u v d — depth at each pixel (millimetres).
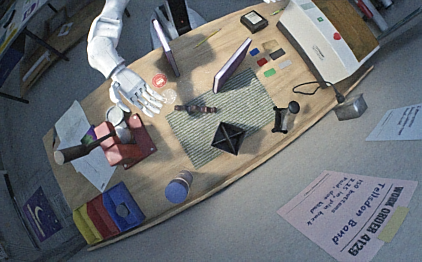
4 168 1392
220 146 661
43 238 571
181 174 554
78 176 636
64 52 1623
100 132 466
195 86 693
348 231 131
